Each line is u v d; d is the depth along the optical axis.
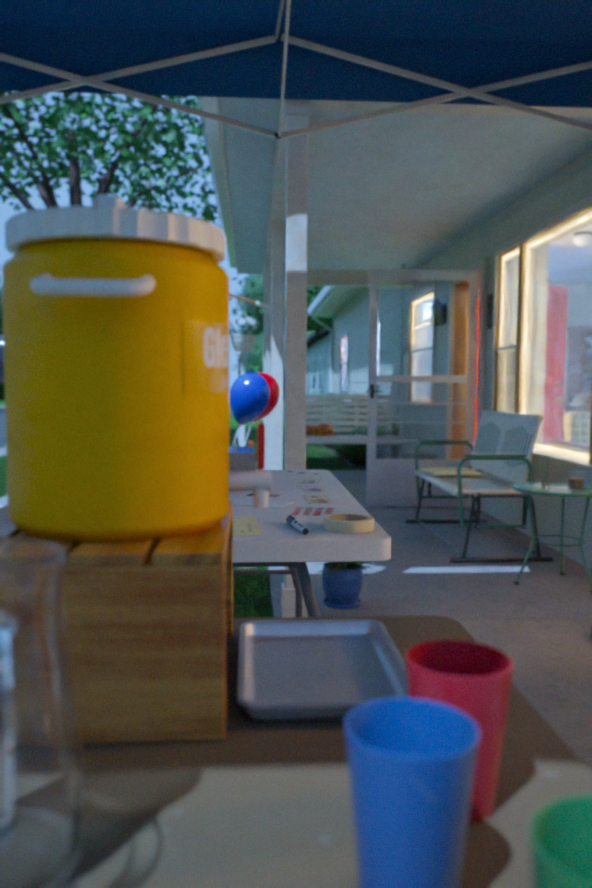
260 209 5.804
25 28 2.668
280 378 5.544
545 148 4.283
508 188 5.149
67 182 14.617
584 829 0.371
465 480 4.937
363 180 4.971
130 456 0.682
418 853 0.419
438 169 4.709
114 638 0.655
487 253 6.143
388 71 2.704
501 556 4.571
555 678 2.657
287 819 0.548
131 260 0.669
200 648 0.661
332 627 0.941
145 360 0.680
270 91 2.737
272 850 0.511
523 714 0.726
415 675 0.544
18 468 0.710
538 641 3.044
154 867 0.492
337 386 16.800
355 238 6.917
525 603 3.579
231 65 2.721
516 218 5.486
